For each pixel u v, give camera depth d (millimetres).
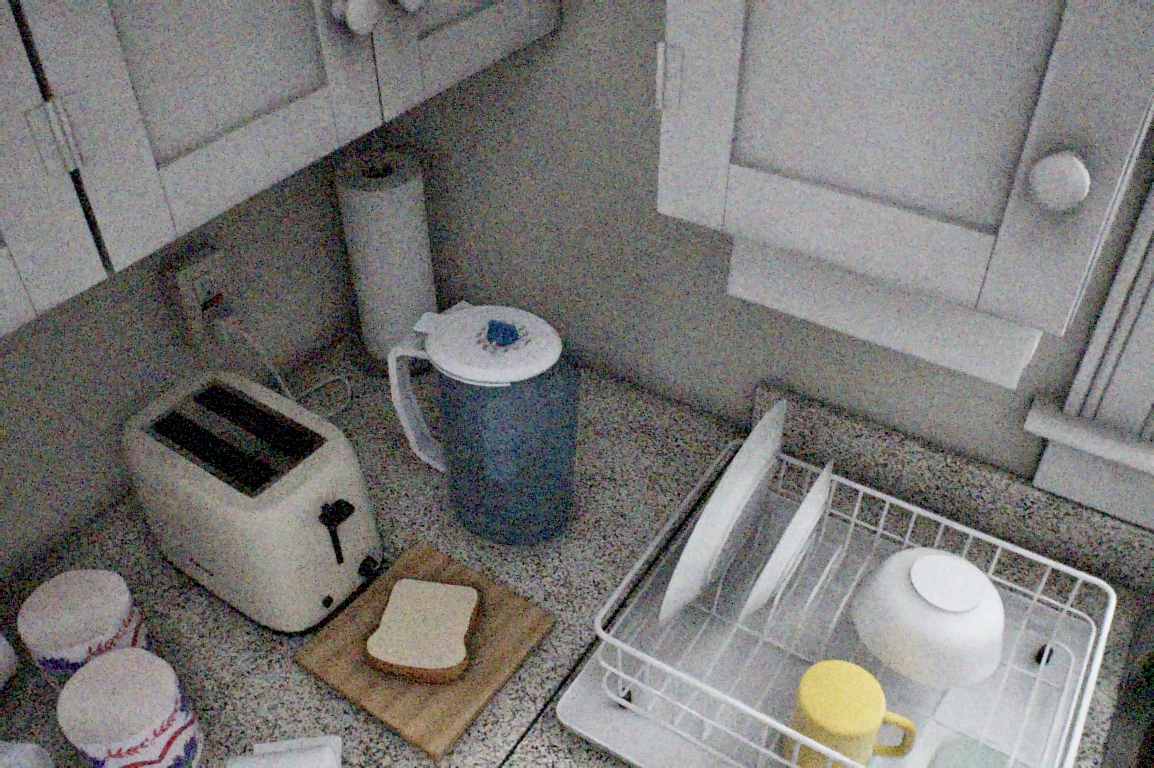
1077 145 593
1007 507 1139
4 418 1052
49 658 938
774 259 907
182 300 1169
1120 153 582
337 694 1011
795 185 716
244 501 963
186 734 924
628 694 983
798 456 1277
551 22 1111
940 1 598
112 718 874
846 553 1117
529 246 1363
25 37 625
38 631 947
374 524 1095
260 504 960
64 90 651
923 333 860
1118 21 544
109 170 701
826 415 1213
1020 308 672
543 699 1006
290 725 984
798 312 921
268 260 1308
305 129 850
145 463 1017
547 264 1363
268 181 835
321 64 846
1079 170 572
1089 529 1093
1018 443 1105
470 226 1407
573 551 1159
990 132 626
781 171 725
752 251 916
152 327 1182
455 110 1299
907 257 698
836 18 640
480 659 1025
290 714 994
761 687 1011
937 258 686
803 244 740
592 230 1283
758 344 1235
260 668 1036
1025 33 582
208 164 775
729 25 675
